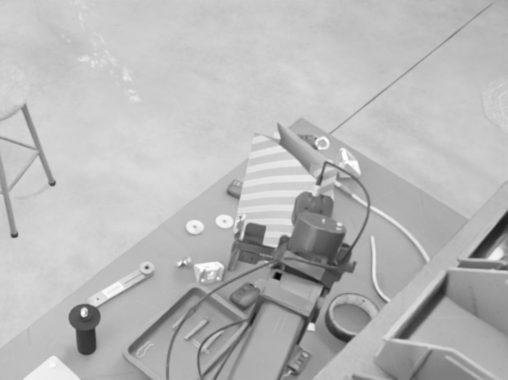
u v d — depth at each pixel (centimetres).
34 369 120.4
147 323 121.8
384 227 135.0
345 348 63.1
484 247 68.1
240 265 131.0
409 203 138.1
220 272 127.0
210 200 140.1
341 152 141.0
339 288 127.5
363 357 62.5
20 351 122.5
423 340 62.6
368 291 126.9
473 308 63.4
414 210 137.1
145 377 118.9
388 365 60.9
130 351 120.7
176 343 122.1
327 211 94.4
